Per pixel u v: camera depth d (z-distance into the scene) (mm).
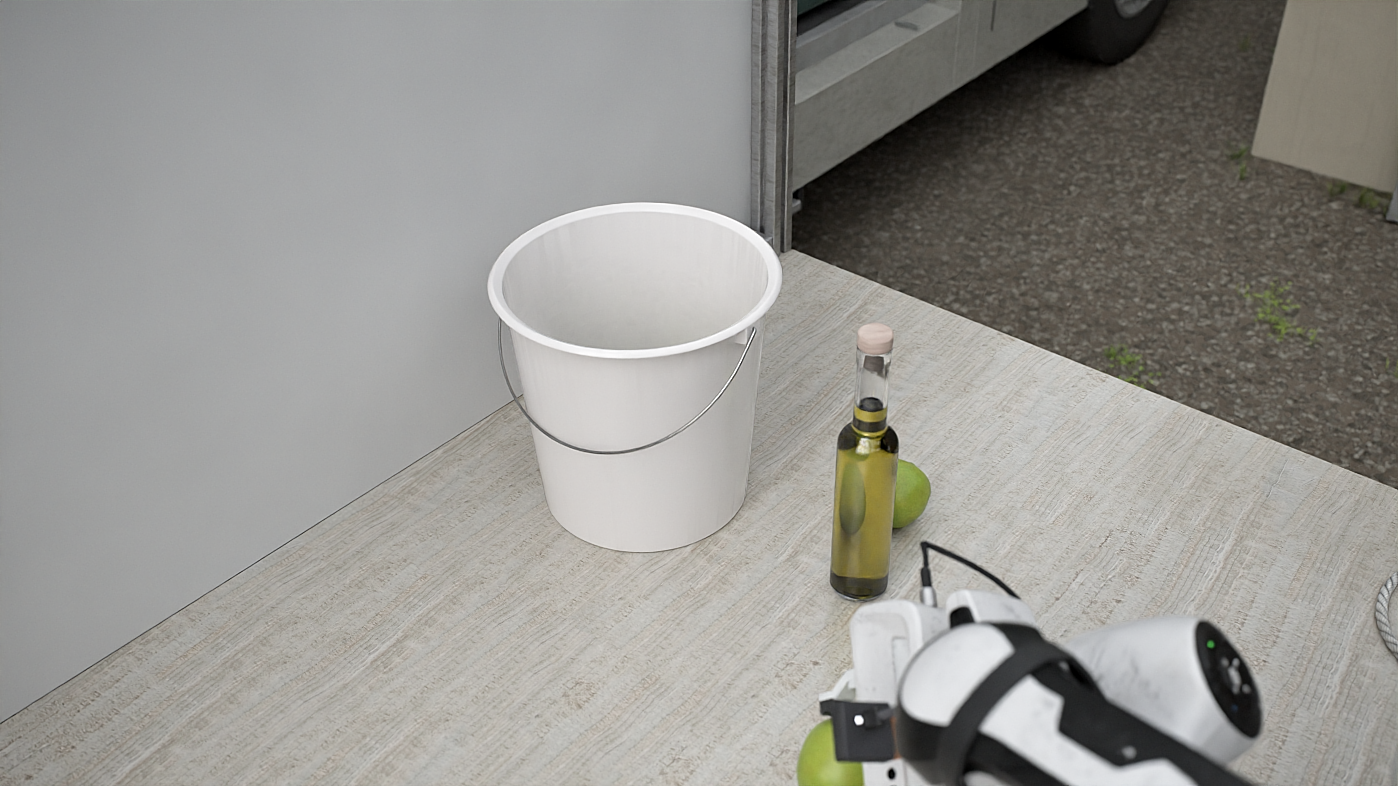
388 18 1258
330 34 1217
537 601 1334
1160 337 2976
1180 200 3465
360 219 1322
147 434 1227
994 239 3326
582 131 1516
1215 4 4530
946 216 3422
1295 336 2969
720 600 1330
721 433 1322
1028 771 646
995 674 697
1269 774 1154
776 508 1437
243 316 1259
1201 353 2924
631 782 1159
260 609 1332
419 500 1459
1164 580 1341
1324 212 3402
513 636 1297
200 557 1328
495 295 1285
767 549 1387
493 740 1198
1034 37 3540
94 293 1135
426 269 1414
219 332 1246
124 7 1063
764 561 1373
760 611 1318
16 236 1066
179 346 1218
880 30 3092
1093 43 3942
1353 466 2615
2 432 1119
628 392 1247
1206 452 1498
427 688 1247
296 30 1188
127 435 1212
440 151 1367
